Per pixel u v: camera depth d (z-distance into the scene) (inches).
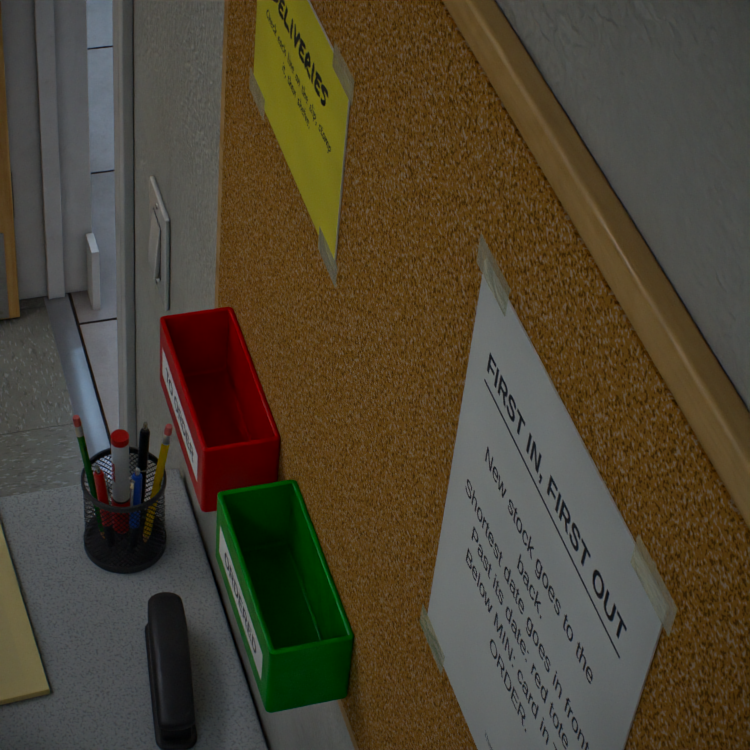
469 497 37.70
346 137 42.59
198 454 54.33
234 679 68.37
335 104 42.93
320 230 45.99
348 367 45.61
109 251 138.62
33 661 67.75
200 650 69.20
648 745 30.58
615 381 29.68
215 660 68.92
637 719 30.88
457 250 36.27
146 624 69.51
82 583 70.99
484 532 37.10
